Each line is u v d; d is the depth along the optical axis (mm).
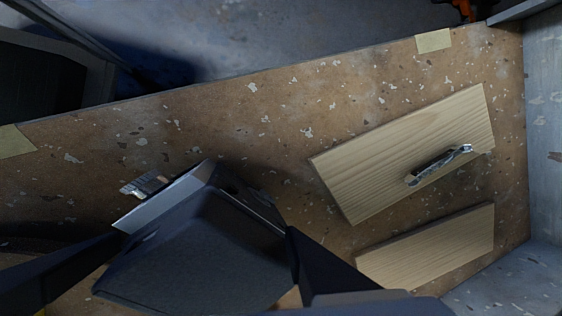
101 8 721
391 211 285
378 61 229
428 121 257
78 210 170
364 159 238
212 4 821
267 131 206
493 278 373
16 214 158
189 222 68
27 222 161
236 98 191
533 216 405
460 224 323
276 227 117
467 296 356
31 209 160
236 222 88
